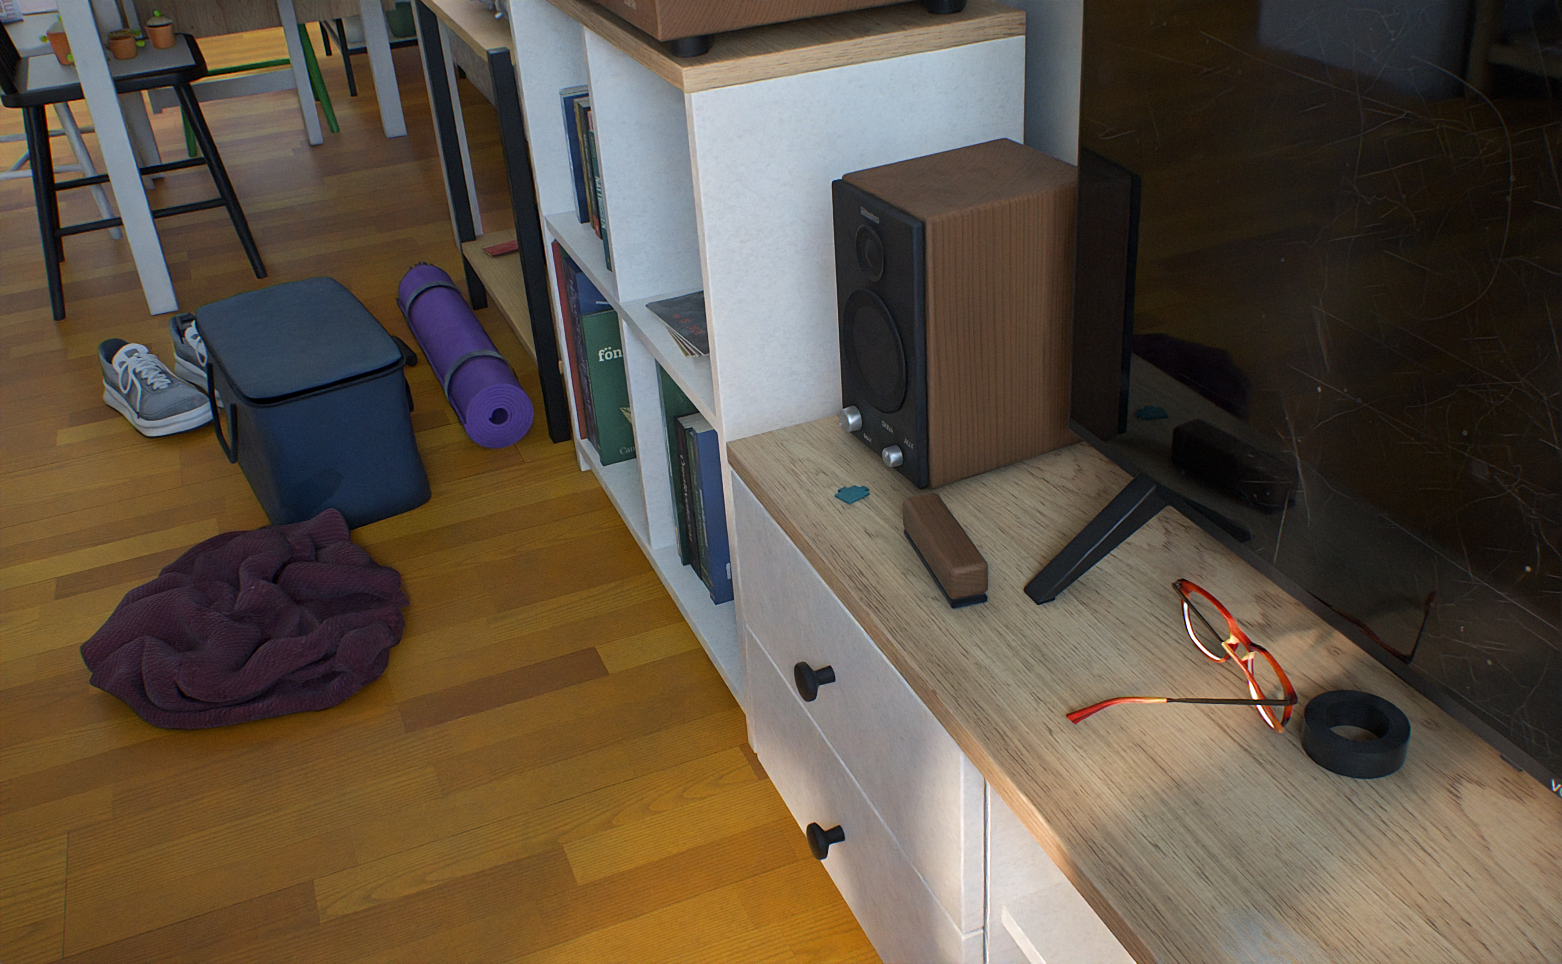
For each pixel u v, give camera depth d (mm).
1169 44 882
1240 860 800
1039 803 851
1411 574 795
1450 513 757
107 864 1563
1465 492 743
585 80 1991
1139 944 760
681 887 1473
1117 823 832
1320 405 832
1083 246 1028
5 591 2069
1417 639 803
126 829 1610
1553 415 679
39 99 2805
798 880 1470
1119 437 1045
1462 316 717
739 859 1502
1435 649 792
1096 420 1069
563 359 2169
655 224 1722
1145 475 1026
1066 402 1188
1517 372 693
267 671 1753
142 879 1539
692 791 1598
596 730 1702
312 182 3705
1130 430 1029
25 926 1491
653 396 1823
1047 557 1077
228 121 4306
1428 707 900
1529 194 662
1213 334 911
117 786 1676
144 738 1750
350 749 1704
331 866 1536
